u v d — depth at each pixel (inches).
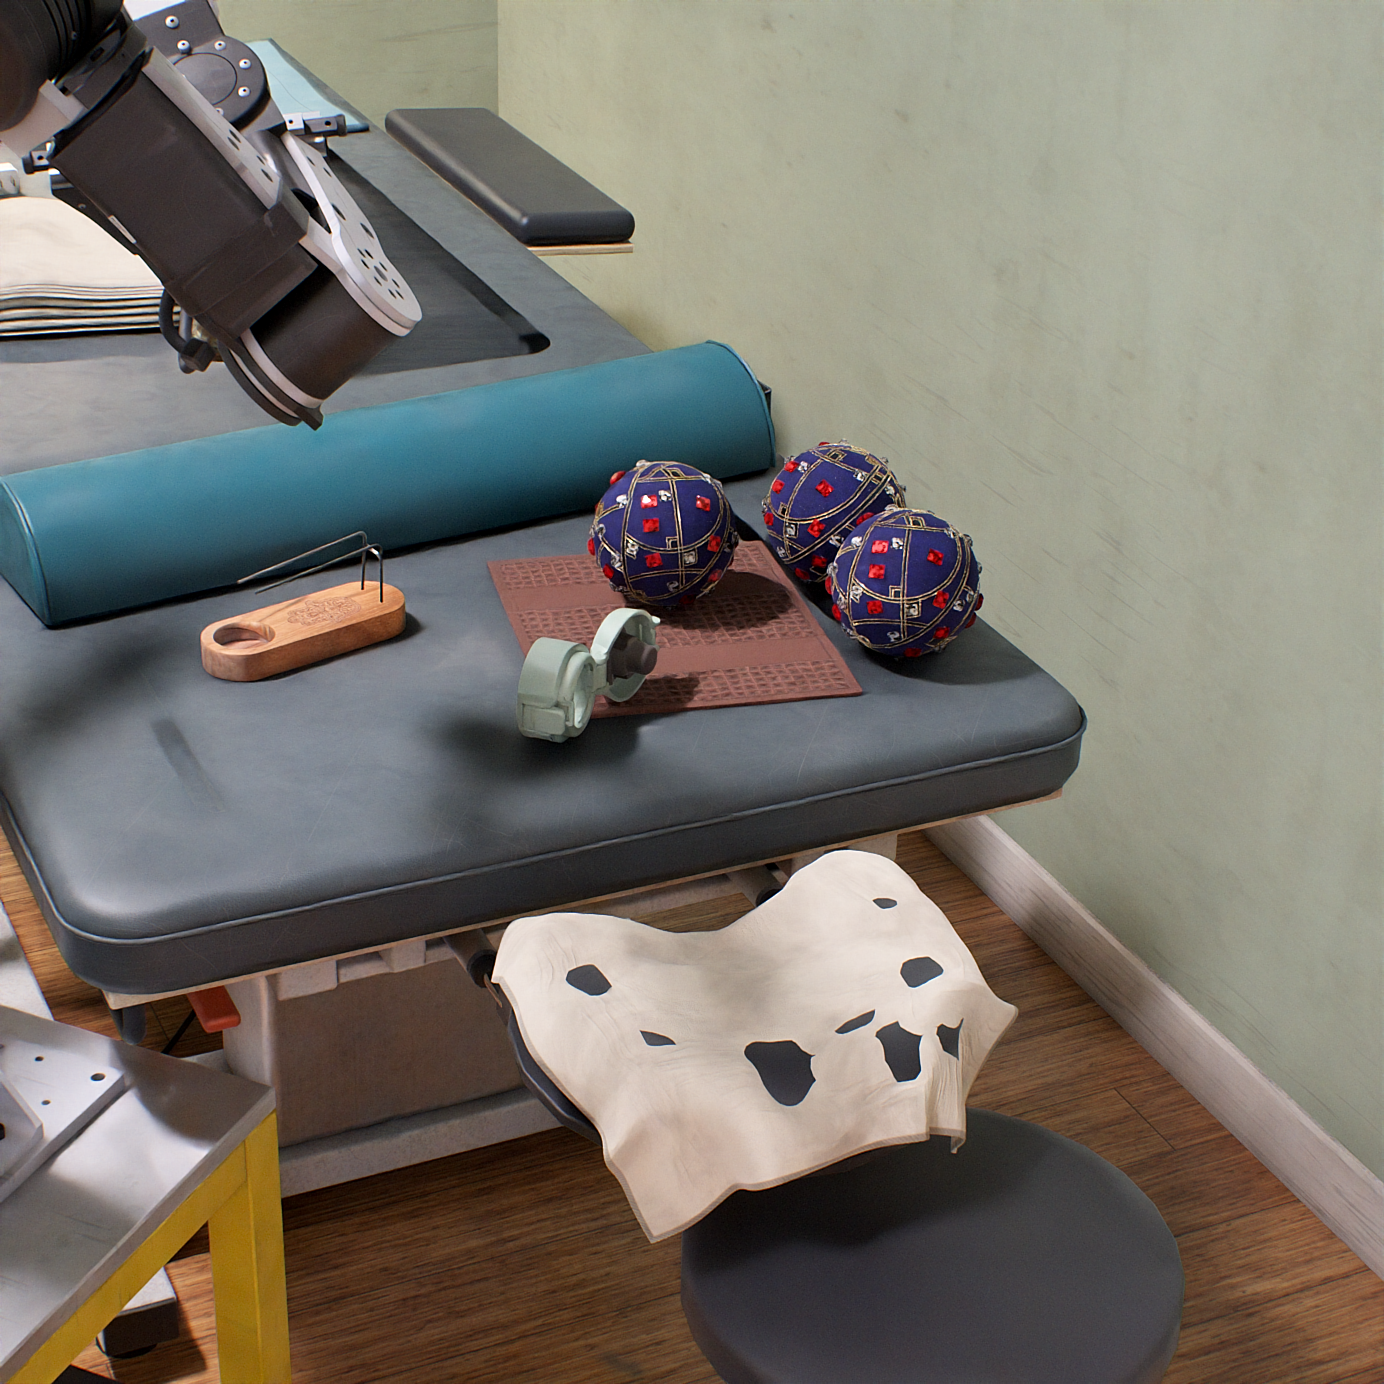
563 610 75.90
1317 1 81.46
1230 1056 95.58
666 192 127.30
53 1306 58.78
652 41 125.72
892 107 106.23
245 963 63.81
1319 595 86.59
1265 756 90.91
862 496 75.73
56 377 90.72
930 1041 59.42
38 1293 59.14
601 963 60.95
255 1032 88.32
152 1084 65.91
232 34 137.48
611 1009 59.45
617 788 67.55
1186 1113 96.91
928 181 104.68
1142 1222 64.45
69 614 74.39
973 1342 60.36
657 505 73.97
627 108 129.71
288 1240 89.59
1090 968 102.93
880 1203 64.58
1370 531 83.64
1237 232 87.15
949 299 104.82
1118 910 101.38
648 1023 59.00
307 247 50.60
